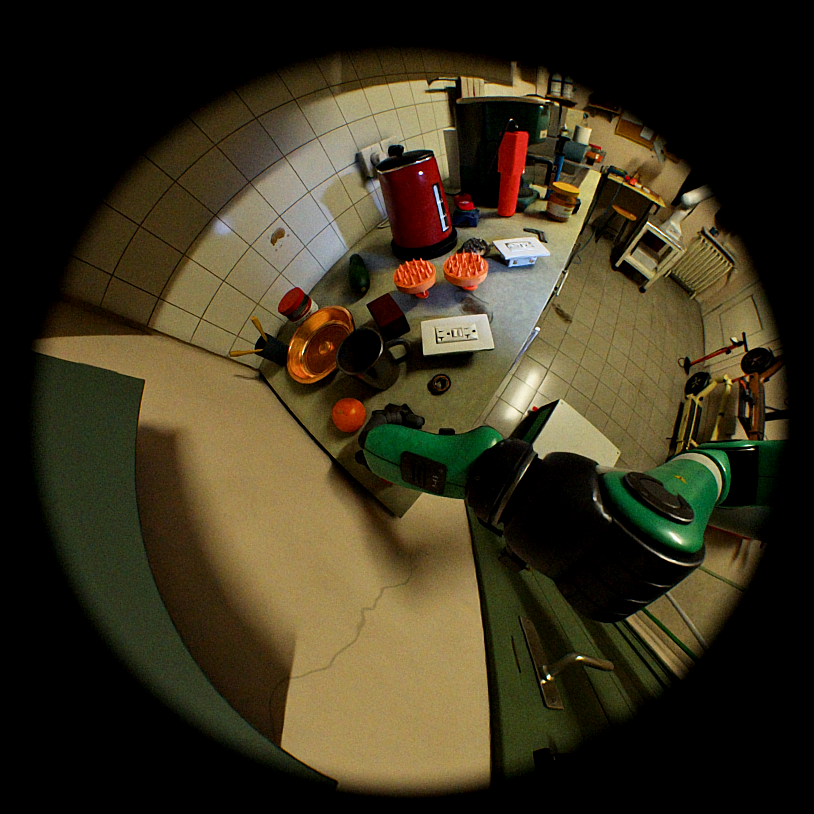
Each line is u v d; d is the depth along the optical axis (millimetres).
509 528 80
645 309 746
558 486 66
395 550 223
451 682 65
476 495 101
